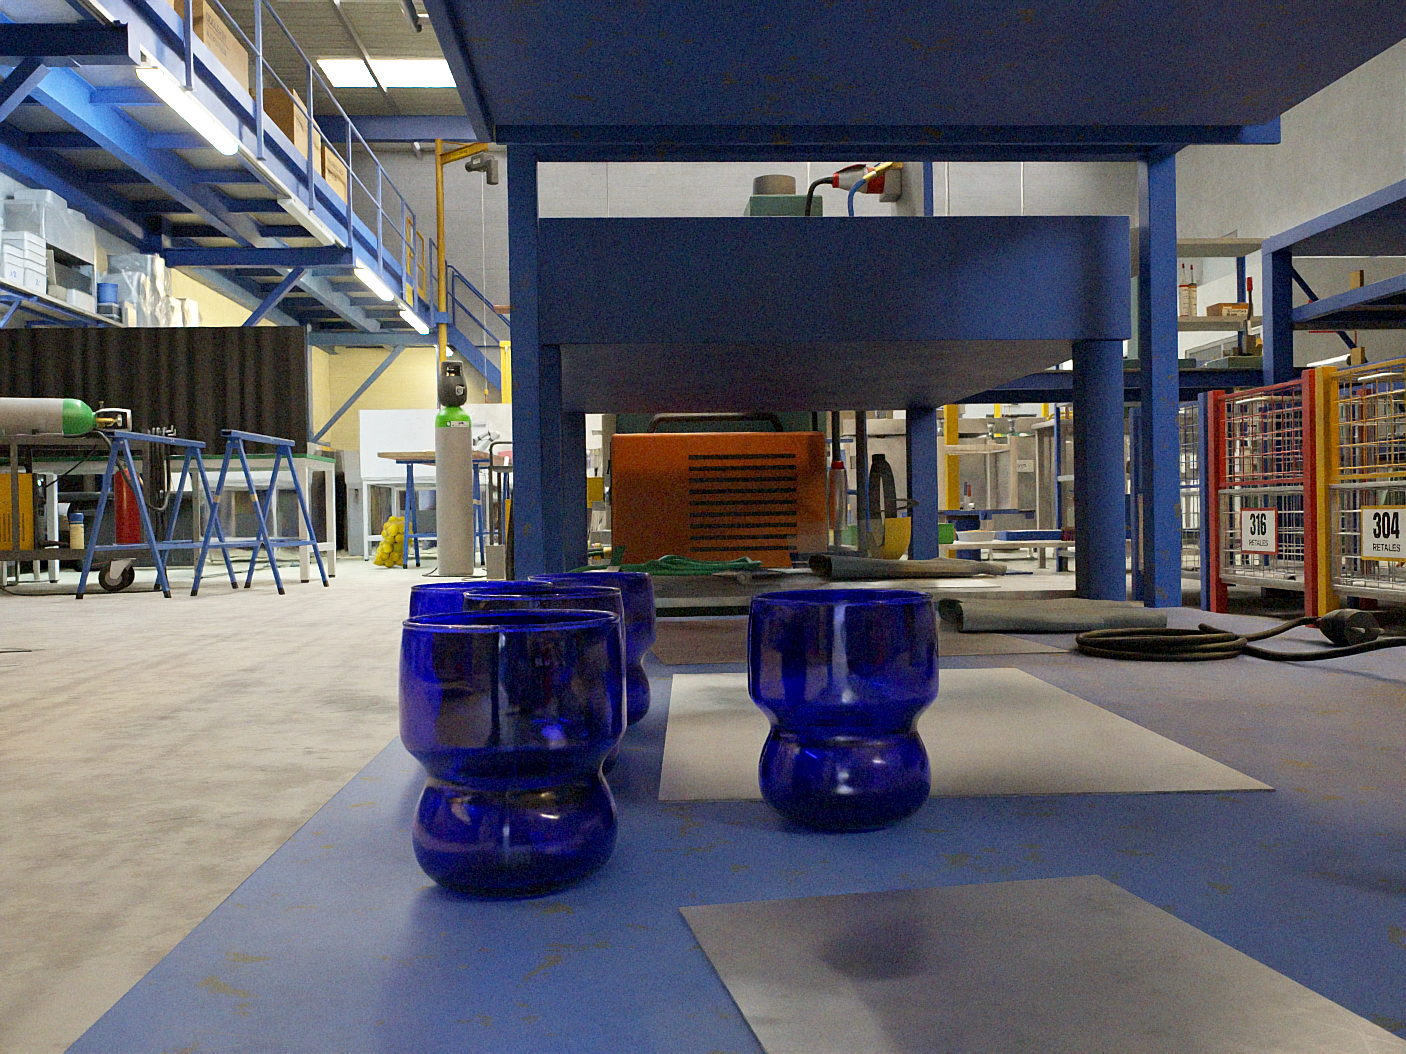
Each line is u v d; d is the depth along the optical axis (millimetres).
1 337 7272
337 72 17679
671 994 371
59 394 7310
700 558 3327
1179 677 1053
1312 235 4531
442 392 8058
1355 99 15579
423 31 16309
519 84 1242
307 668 3007
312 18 15828
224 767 1792
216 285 15155
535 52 1158
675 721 859
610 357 2069
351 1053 334
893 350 2042
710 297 1912
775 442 3336
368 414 11430
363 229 14239
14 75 7274
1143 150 1806
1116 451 1960
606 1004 364
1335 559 3465
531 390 1758
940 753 728
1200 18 1105
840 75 1232
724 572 2542
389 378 21581
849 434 8848
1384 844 522
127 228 12581
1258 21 1114
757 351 2025
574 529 3108
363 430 11425
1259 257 17989
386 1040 342
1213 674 1068
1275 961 390
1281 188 17358
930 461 3158
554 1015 357
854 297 1924
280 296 13287
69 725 2199
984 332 1936
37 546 6776
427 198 21591
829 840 544
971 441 8931
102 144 9608
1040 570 7393
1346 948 400
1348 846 520
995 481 7400
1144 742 751
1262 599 4736
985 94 1296
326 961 404
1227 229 18923
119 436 6052
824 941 411
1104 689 990
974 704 912
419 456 9193
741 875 493
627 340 1905
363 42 16647
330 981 387
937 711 883
